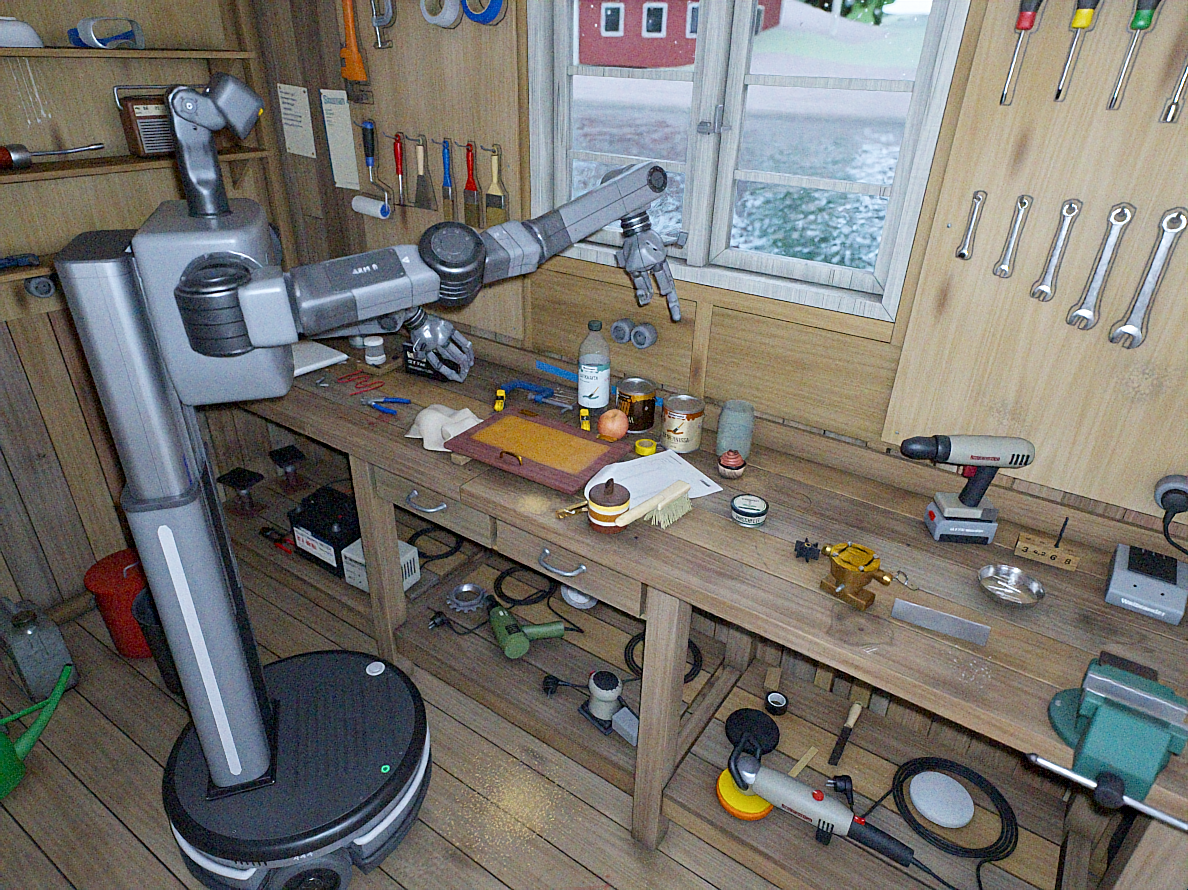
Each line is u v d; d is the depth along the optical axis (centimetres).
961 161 142.2
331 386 215.9
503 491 168.3
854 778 181.9
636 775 179.6
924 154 146.6
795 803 164.7
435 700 228.4
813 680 219.2
